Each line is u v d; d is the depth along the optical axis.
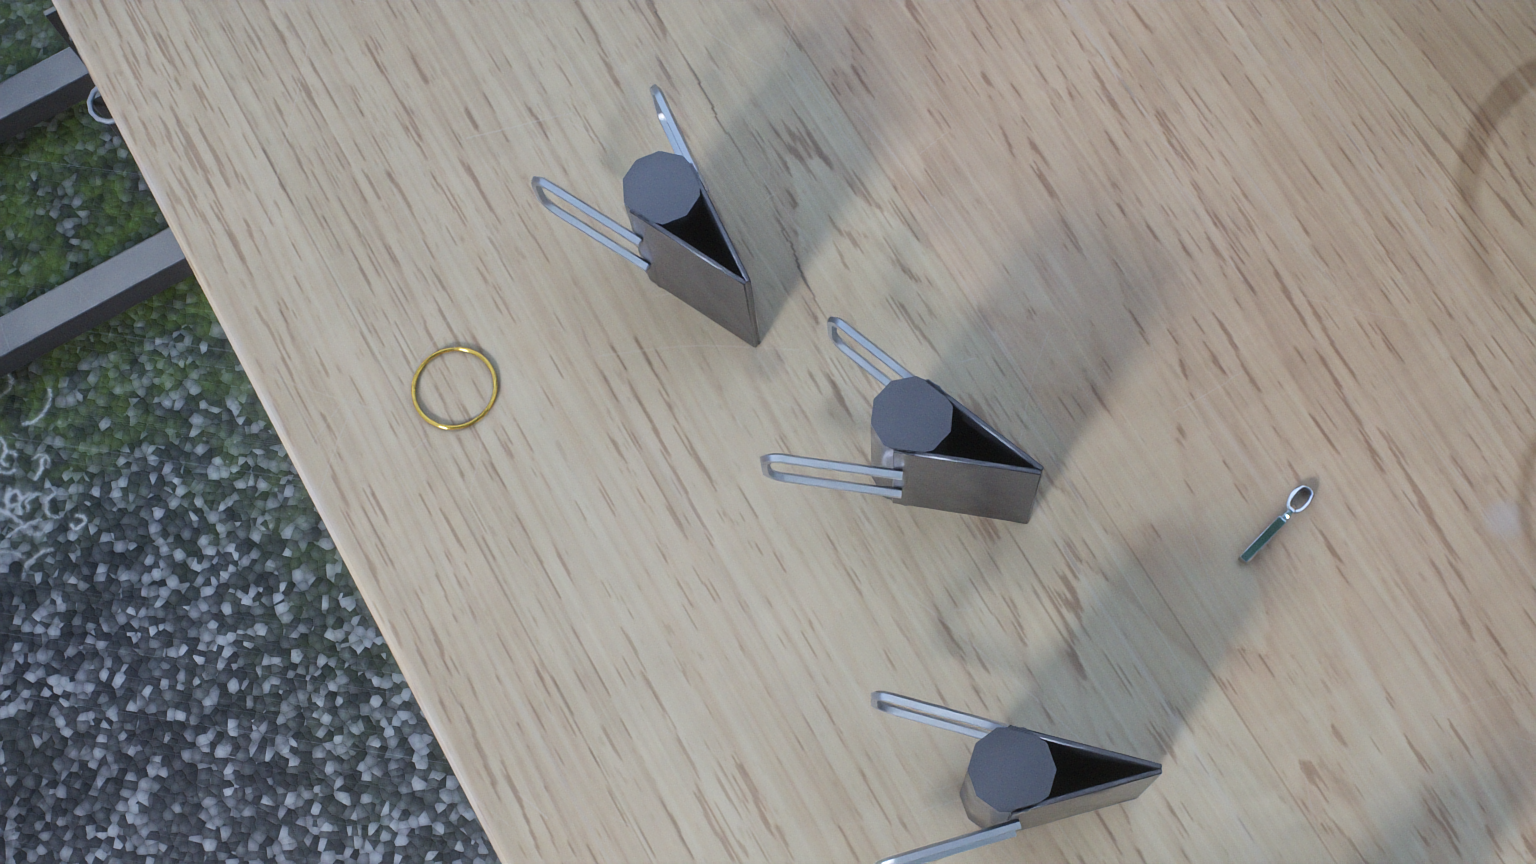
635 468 0.433
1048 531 0.424
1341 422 0.428
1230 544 0.421
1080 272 0.441
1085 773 0.398
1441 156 0.444
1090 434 0.430
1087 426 0.430
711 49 0.462
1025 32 0.459
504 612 0.425
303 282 0.450
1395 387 0.429
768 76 0.459
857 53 0.460
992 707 0.414
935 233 0.445
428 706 0.421
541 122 0.459
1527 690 0.409
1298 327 0.434
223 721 1.167
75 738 1.169
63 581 1.198
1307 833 0.403
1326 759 0.407
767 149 0.454
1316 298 0.436
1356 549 0.419
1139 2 0.459
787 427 0.434
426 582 0.428
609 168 0.454
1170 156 0.448
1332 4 0.457
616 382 0.439
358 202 0.455
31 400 1.233
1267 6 0.457
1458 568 0.417
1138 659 0.415
